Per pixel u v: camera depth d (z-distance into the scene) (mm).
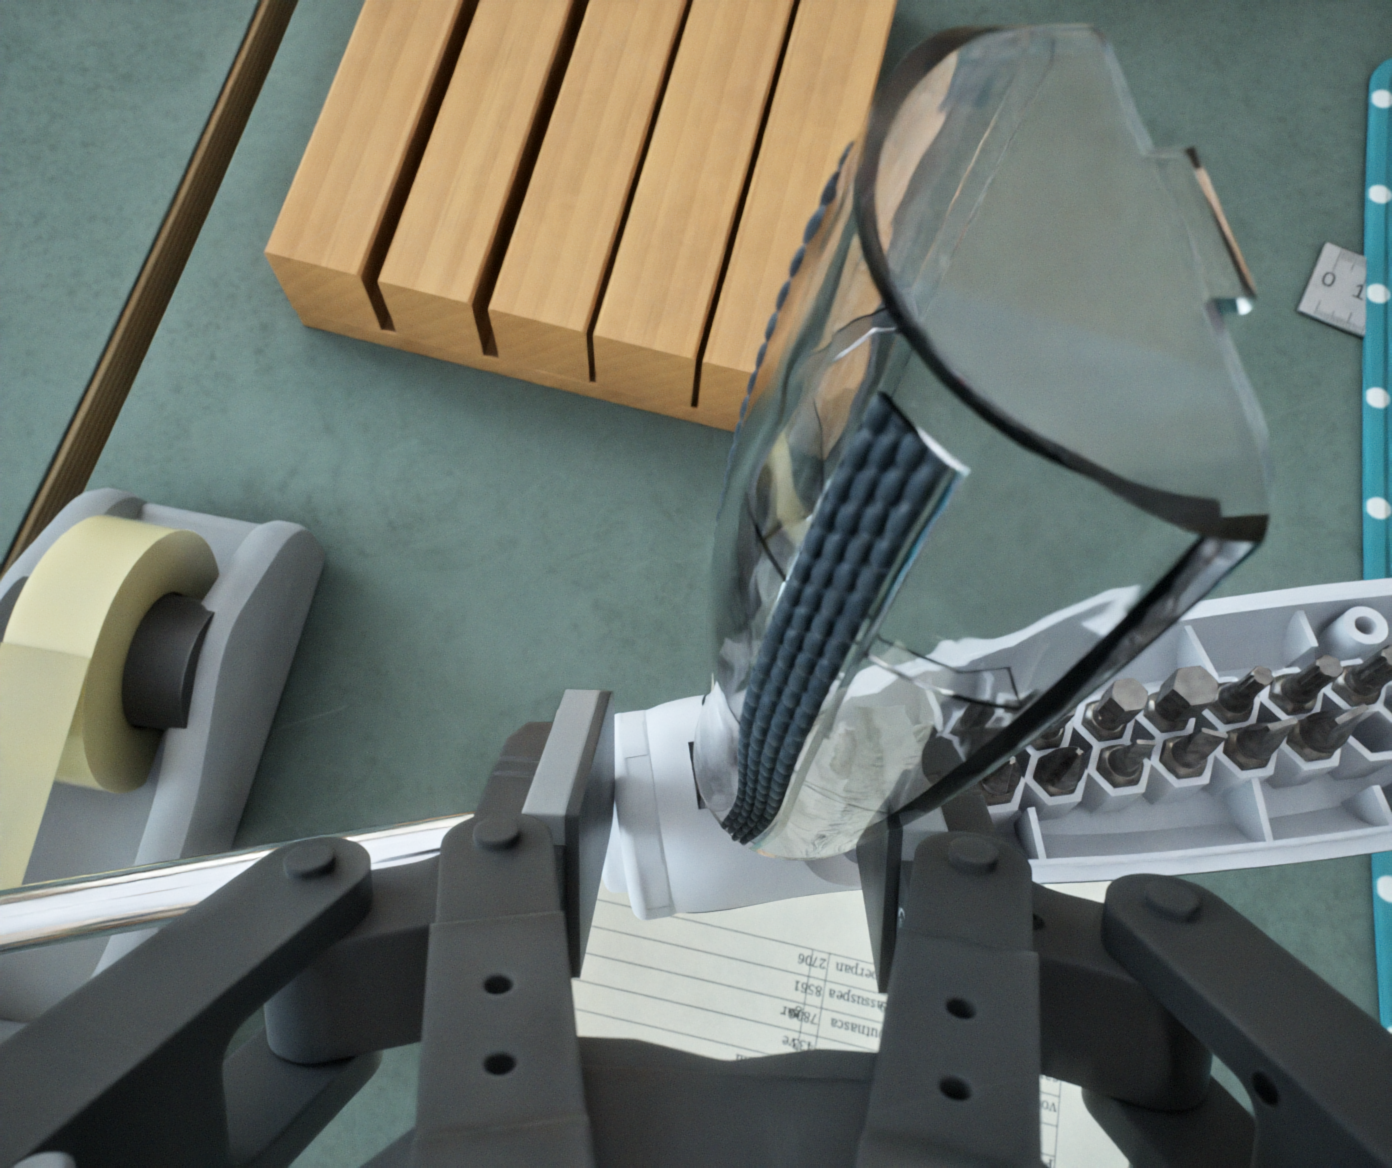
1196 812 201
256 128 400
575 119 359
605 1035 313
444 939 106
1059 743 193
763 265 345
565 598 352
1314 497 372
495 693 342
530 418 371
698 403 359
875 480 78
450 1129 86
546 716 340
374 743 336
